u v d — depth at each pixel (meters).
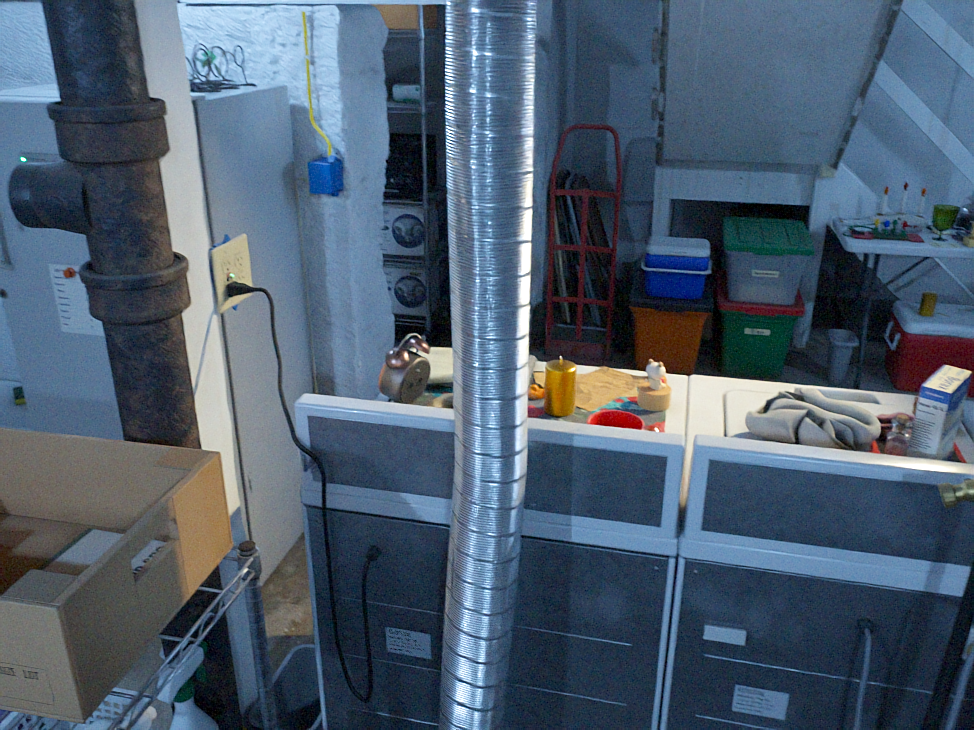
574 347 4.524
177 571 1.149
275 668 2.411
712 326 4.756
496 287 1.165
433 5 4.251
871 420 1.693
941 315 4.110
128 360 1.299
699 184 4.562
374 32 2.730
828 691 1.461
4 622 0.940
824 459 1.306
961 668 1.384
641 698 1.563
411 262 4.640
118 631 1.029
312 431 1.505
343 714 1.764
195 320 1.531
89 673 0.981
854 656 1.422
